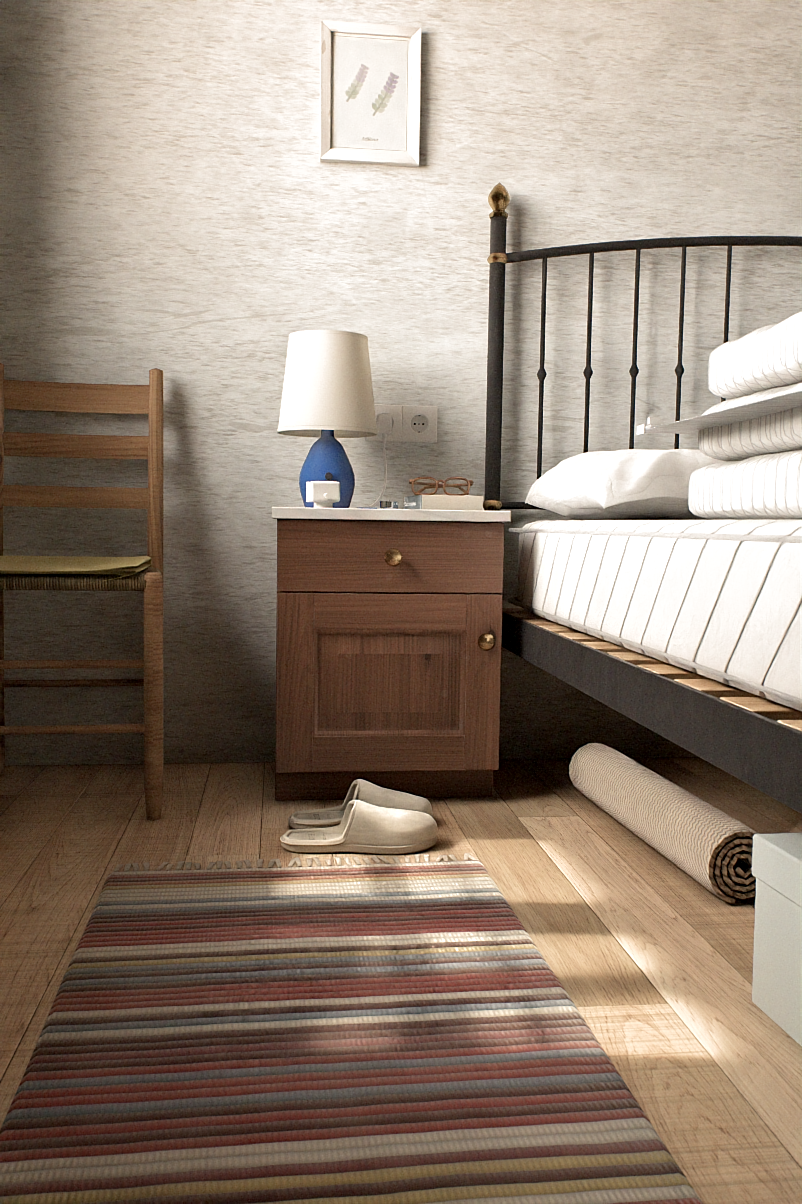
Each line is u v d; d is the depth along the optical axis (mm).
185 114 2285
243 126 2301
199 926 1419
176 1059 1071
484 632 2039
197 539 2355
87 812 1978
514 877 1650
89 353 2298
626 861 1737
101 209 2279
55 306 2282
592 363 2432
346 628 2006
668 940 1410
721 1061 1095
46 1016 1171
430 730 2048
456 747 2050
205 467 2346
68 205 2270
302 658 2000
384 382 2379
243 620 2381
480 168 2368
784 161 2450
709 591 1239
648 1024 1172
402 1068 1059
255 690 2396
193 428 2336
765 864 1191
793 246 2468
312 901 1516
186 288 2312
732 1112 1001
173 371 2322
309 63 2307
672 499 1835
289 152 2316
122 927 1413
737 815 2027
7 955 1331
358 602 2005
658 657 1427
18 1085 1030
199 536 2355
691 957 1356
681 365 2416
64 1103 989
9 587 1864
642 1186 879
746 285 2462
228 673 2386
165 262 2303
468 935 1402
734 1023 1179
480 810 2031
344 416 2112
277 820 1943
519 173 2379
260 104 2302
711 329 2460
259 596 2381
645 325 2440
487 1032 1136
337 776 2089
